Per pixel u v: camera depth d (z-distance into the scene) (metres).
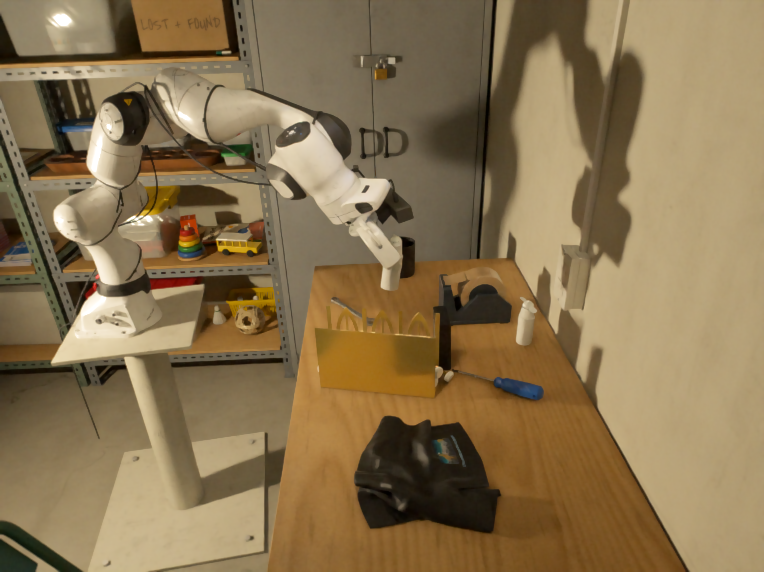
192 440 2.136
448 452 0.983
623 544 0.817
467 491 0.892
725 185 0.666
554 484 0.917
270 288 2.656
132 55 1.942
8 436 2.184
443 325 1.135
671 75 0.772
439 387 1.144
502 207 1.777
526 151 1.486
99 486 1.950
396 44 1.779
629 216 0.914
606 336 1.024
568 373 1.173
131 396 2.378
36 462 2.059
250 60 1.817
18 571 0.935
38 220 2.063
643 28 0.844
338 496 0.908
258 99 1.067
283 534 0.848
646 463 0.891
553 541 0.824
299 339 2.321
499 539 0.830
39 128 2.305
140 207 1.433
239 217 2.528
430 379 1.089
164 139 1.181
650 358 0.864
